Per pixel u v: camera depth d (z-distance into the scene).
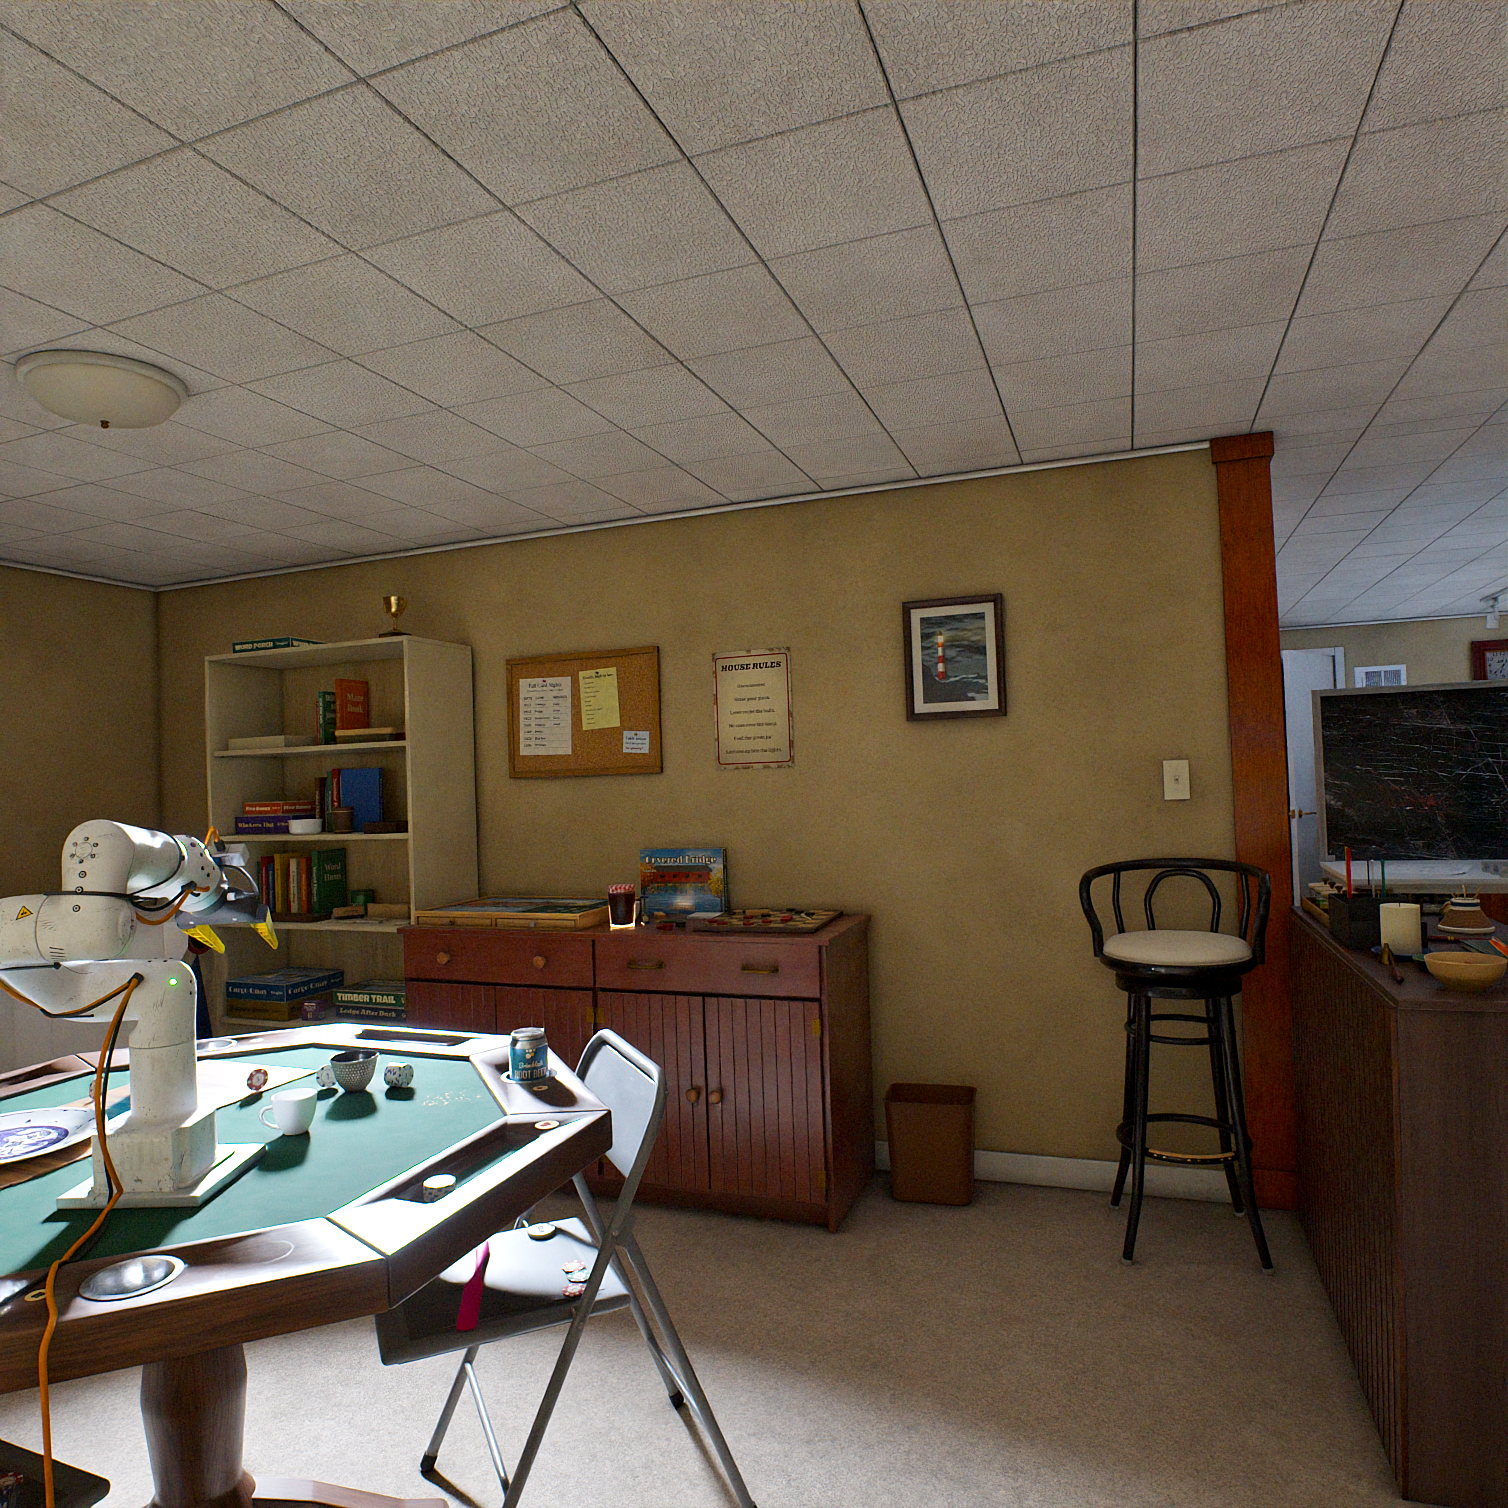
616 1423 1.957
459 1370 1.860
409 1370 2.157
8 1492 1.111
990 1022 3.092
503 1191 1.269
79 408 2.119
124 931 1.158
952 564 3.148
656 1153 2.929
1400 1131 1.660
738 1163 2.839
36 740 3.843
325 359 2.135
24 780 3.793
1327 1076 2.245
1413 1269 1.649
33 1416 2.004
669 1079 2.917
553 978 3.057
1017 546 3.079
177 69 1.247
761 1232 2.783
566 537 3.638
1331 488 3.434
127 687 4.218
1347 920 2.112
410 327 2.003
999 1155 3.064
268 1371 2.162
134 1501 1.752
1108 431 2.781
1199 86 1.353
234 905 1.482
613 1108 1.777
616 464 2.932
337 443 2.656
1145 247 1.787
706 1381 2.089
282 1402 2.048
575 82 1.311
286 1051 1.987
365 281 1.812
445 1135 1.477
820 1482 1.768
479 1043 1.970
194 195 1.519
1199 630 2.895
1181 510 2.915
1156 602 2.937
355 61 1.252
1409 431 2.843
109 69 1.239
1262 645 2.823
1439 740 4.308
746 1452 1.858
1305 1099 2.555
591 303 1.935
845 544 3.271
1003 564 3.093
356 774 3.701
